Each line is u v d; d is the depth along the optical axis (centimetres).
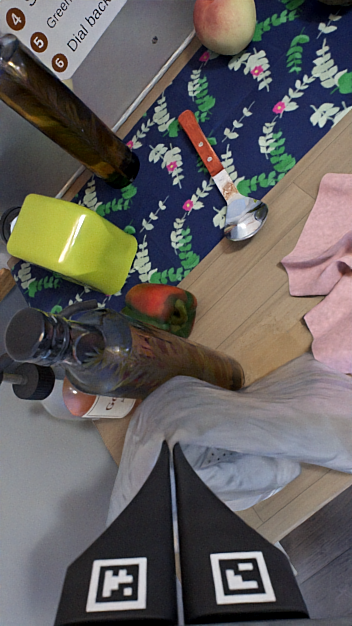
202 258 52.5
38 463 73.6
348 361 39.4
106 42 55.8
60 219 50.7
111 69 58.7
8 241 54.0
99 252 52.3
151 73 62.4
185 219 55.2
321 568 117.3
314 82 50.3
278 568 14.3
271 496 42.4
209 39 53.6
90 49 55.2
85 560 14.7
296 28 53.3
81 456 83.6
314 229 46.1
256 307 47.7
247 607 12.9
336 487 39.8
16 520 61.9
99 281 54.3
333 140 47.6
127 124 64.6
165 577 14.2
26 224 52.9
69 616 12.9
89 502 75.8
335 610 113.6
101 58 56.9
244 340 47.5
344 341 39.7
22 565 57.5
